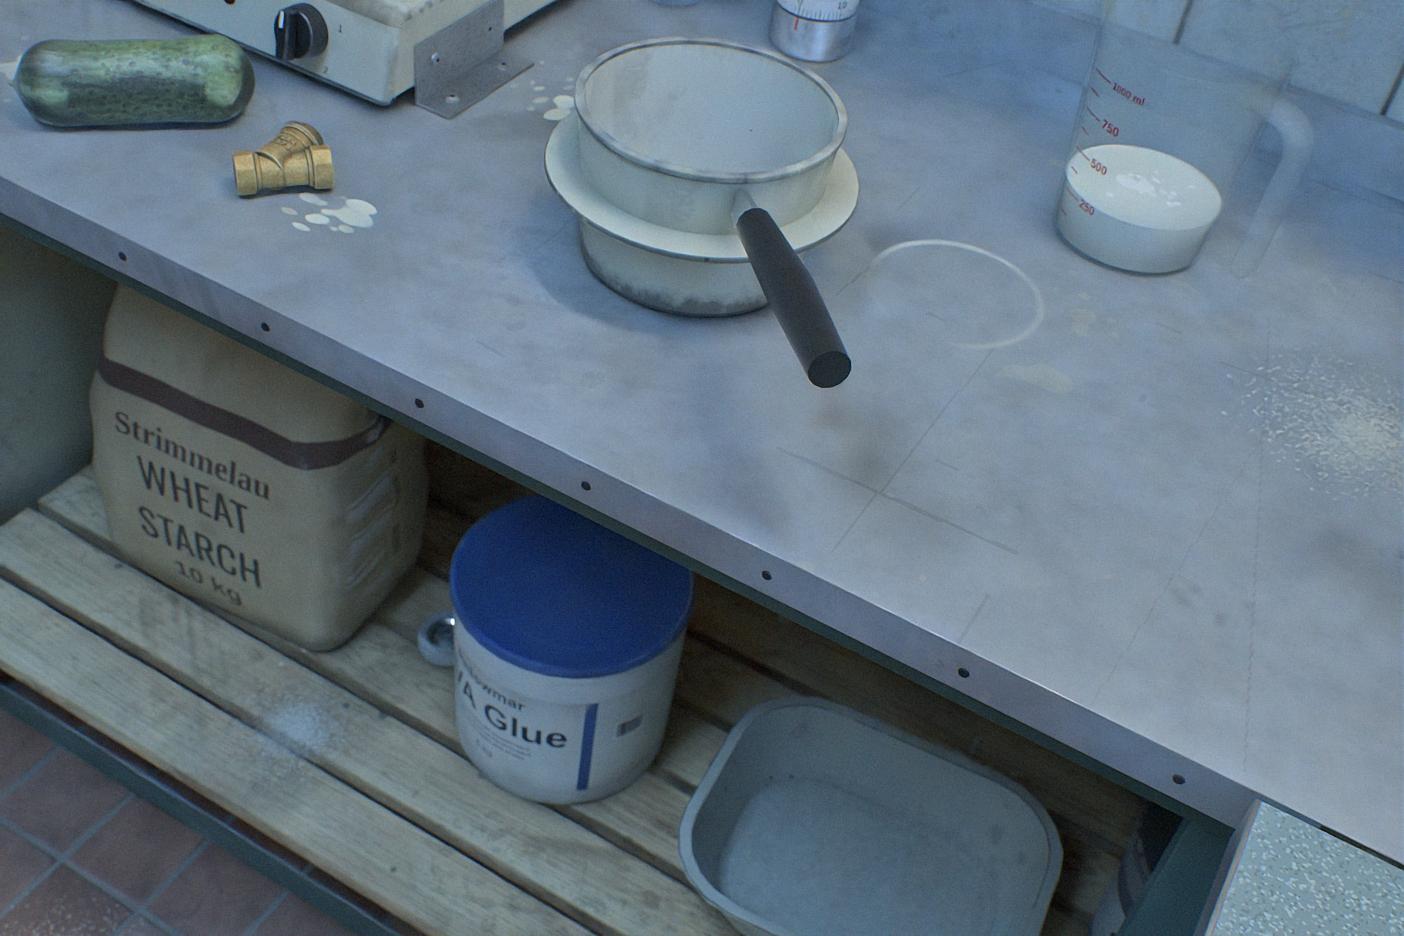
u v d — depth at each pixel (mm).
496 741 1397
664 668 1364
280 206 942
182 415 1397
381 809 1416
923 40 1199
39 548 1600
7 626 1522
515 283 912
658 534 807
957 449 846
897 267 968
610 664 1301
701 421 839
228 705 1493
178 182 949
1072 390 896
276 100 1031
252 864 1422
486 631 1314
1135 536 810
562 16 1162
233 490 1410
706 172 826
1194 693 734
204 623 1552
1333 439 889
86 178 941
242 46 1058
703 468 812
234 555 1471
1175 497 836
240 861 1596
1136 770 726
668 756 1495
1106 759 732
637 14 1178
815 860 1422
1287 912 650
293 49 1011
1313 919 649
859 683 1590
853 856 1429
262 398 1360
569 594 1355
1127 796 1521
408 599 1605
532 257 933
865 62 1162
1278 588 793
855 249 977
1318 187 1100
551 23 1152
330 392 1340
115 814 1620
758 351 890
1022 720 747
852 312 928
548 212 970
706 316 902
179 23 1091
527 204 974
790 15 1133
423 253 923
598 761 1400
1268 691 740
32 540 1607
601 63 902
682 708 1562
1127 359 924
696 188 832
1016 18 1169
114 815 1619
